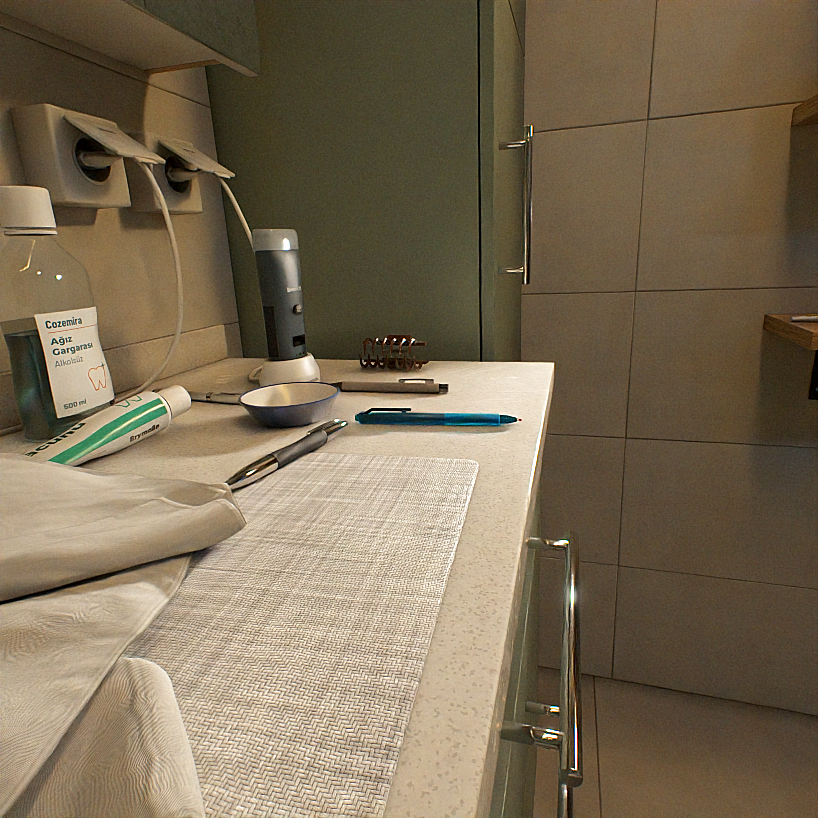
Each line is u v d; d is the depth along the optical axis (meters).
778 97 0.924
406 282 0.760
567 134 1.024
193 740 0.165
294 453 0.379
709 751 1.112
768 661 1.182
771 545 1.117
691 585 1.185
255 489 0.341
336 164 0.744
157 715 0.154
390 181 0.730
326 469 0.367
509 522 0.289
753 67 0.923
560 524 1.233
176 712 0.159
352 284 0.783
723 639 1.197
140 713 0.154
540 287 1.109
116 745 0.146
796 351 1.014
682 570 1.182
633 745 1.130
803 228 0.962
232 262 0.827
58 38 0.551
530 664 0.595
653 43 0.953
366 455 0.389
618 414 1.132
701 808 1.004
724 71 0.935
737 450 1.087
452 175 0.706
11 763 0.139
